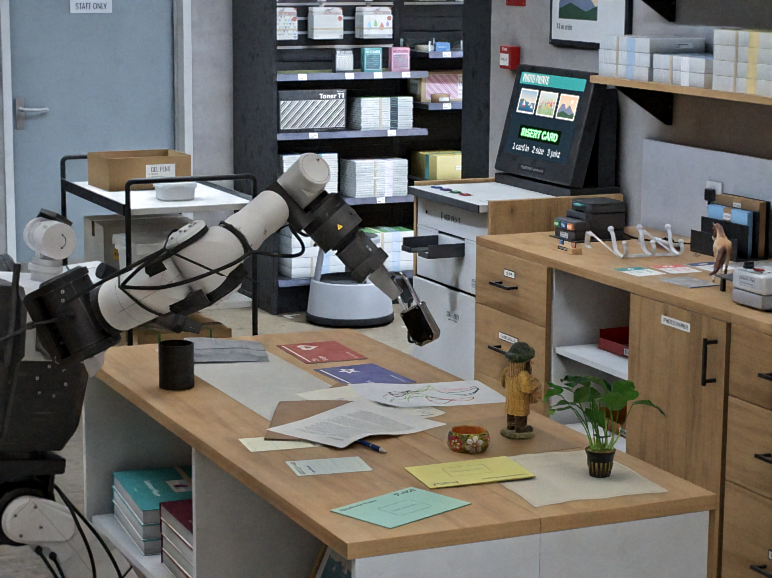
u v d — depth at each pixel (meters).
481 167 7.823
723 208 5.874
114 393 4.479
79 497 6.408
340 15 9.953
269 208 3.212
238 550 3.805
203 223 3.134
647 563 3.257
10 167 9.516
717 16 6.046
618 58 6.162
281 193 3.266
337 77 9.701
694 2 6.158
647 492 3.297
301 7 9.959
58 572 3.571
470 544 3.103
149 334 7.077
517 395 3.652
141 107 9.877
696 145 6.202
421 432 3.702
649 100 6.270
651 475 3.409
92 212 9.859
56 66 9.656
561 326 5.869
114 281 3.201
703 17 6.117
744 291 5.020
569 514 3.174
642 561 3.252
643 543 3.247
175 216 7.596
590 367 5.938
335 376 4.171
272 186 3.265
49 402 3.400
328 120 9.744
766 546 4.874
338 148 10.177
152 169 7.387
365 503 3.213
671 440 5.250
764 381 4.834
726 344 4.982
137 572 4.577
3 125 9.472
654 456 5.335
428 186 6.867
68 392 3.414
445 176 10.077
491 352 6.199
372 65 9.845
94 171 7.463
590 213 6.158
